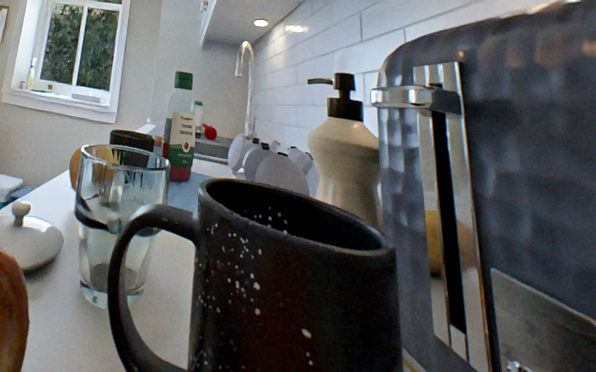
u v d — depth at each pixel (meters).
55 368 0.157
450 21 0.444
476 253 0.126
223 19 1.372
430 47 0.164
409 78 0.172
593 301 0.093
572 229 0.099
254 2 1.105
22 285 0.137
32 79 2.806
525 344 0.107
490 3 0.387
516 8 0.356
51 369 0.156
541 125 0.110
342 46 0.742
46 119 2.566
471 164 0.133
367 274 0.092
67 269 0.243
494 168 0.124
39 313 0.192
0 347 0.125
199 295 0.119
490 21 0.141
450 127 0.142
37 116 2.581
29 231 0.251
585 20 0.104
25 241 0.238
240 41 1.725
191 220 0.135
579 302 0.096
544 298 0.103
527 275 0.110
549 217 0.105
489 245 0.123
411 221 0.161
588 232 0.096
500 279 0.117
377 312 0.091
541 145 0.109
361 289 0.091
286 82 1.119
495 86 0.126
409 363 0.153
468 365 0.127
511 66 0.122
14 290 0.134
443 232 0.142
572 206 0.100
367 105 0.626
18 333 0.130
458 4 0.432
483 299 0.122
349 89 0.268
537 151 0.110
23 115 2.598
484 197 0.127
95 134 2.489
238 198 0.168
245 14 1.253
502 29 0.131
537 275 0.107
